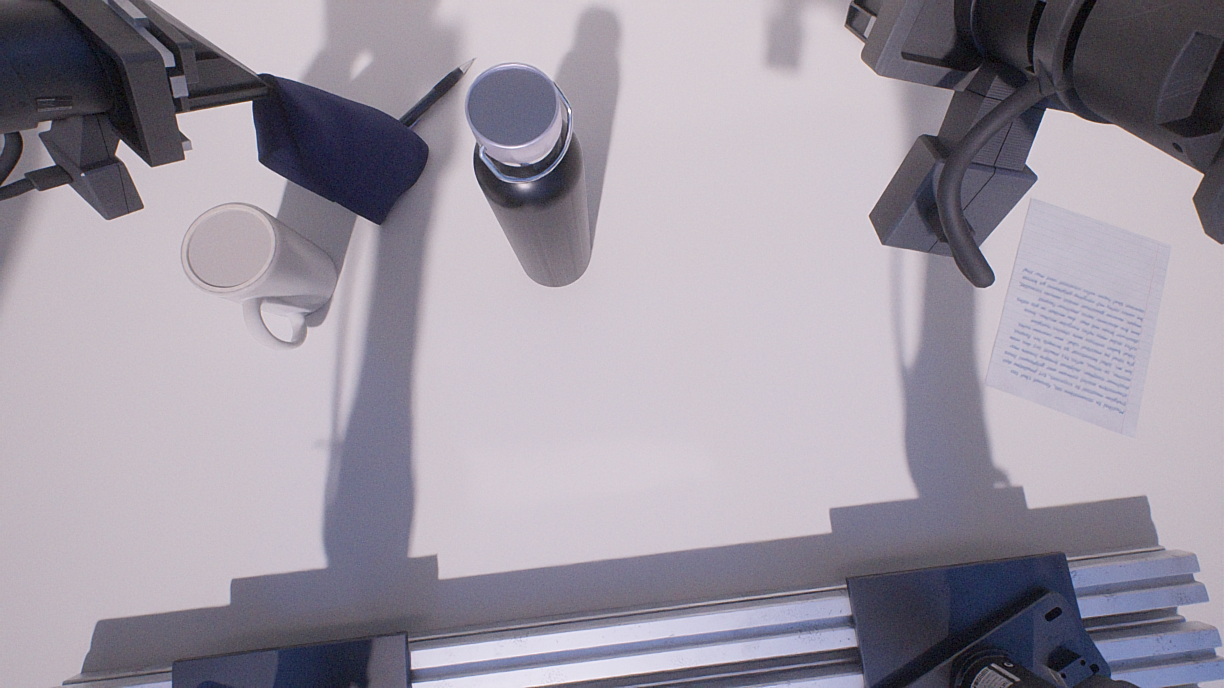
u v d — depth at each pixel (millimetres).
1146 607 424
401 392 490
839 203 528
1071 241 522
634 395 492
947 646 412
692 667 450
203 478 475
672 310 506
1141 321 508
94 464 476
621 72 552
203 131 536
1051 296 511
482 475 477
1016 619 407
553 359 497
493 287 509
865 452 484
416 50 555
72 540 465
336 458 479
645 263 515
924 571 422
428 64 552
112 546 464
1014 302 510
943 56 202
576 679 411
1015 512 475
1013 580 421
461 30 559
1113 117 135
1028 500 477
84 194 330
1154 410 493
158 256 512
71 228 516
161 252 513
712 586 462
